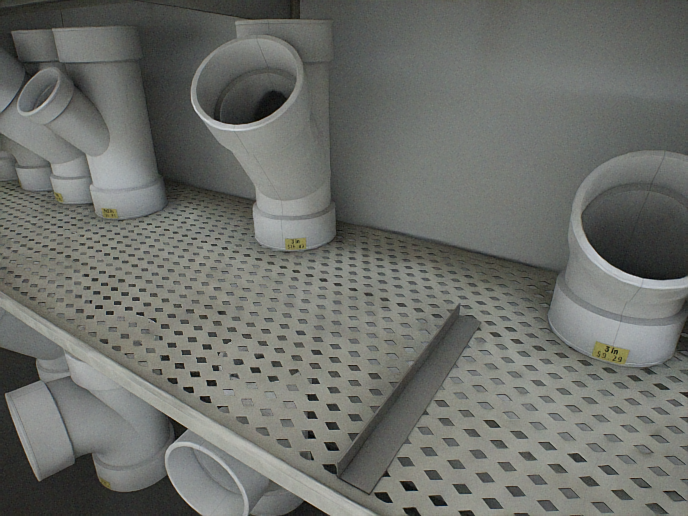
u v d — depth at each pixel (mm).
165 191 680
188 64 698
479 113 490
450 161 525
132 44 564
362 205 608
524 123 469
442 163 531
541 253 502
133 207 627
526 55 448
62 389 614
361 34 533
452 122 509
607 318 341
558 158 462
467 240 544
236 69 434
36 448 561
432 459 277
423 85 513
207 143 730
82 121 549
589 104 432
